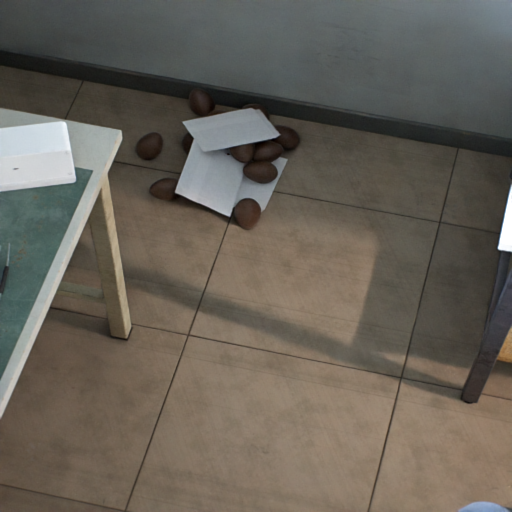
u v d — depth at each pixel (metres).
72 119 3.161
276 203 3.031
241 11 2.876
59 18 3.045
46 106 3.183
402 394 2.759
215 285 2.903
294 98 3.118
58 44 3.137
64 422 2.709
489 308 2.691
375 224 3.003
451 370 2.793
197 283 2.905
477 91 2.940
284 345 2.821
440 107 3.022
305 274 2.923
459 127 3.074
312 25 2.864
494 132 3.061
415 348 2.822
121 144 3.121
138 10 2.953
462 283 2.917
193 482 2.639
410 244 2.973
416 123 3.085
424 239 2.982
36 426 2.703
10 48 3.196
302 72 3.021
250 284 2.906
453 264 2.945
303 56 2.968
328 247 2.965
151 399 2.743
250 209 2.949
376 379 2.778
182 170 3.080
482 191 3.061
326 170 3.088
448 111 3.029
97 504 2.610
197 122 3.065
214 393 2.752
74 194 2.096
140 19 2.981
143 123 3.158
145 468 2.654
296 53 2.964
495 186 3.070
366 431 2.709
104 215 2.346
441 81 2.937
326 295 2.893
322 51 2.937
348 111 3.102
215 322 2.850
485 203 3.042
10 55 3.203
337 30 2.861
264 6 2.844
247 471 2.654
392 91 3.009
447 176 3.084
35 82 3.226
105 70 3.169
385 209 3.028
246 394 2.752
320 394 2.755
